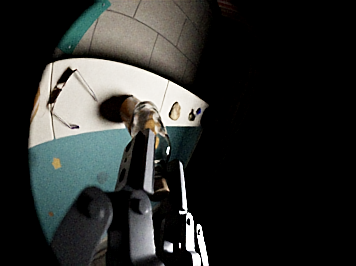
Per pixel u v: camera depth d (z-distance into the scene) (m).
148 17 0.546
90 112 0.320
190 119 0.846
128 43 0.611
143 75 0.403
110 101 0.363
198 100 0.838
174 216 0.068
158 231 2.041
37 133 0.146
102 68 0.269
